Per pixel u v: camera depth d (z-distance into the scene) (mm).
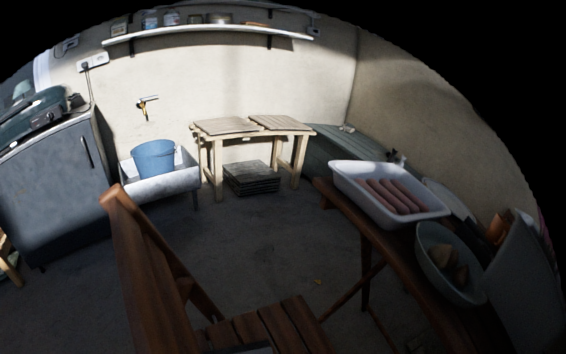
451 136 664
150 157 1052
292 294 1159
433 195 370
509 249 159
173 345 223
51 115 535
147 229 323
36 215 906
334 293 1167
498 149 336
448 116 564
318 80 1026
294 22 503
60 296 1169
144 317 190
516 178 330
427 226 313
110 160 1214
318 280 1196
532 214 341
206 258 1253
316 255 1273
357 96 1099
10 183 687
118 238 222
